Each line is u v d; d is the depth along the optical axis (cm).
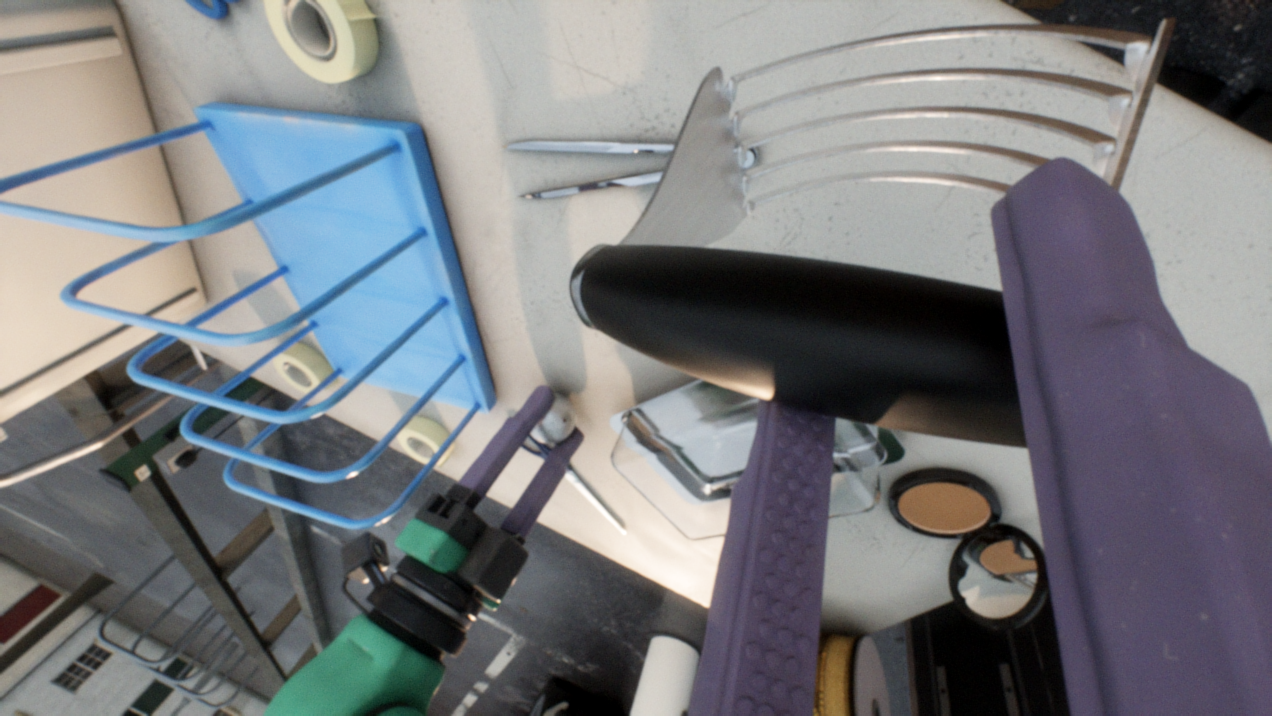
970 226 25.4
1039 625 59.6
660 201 15.3
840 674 46.2
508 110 29.1
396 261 36.9
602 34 25.1
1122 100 12.4
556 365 41.5
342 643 30.5
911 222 26.1
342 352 46.6
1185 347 5.3
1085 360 5.5
